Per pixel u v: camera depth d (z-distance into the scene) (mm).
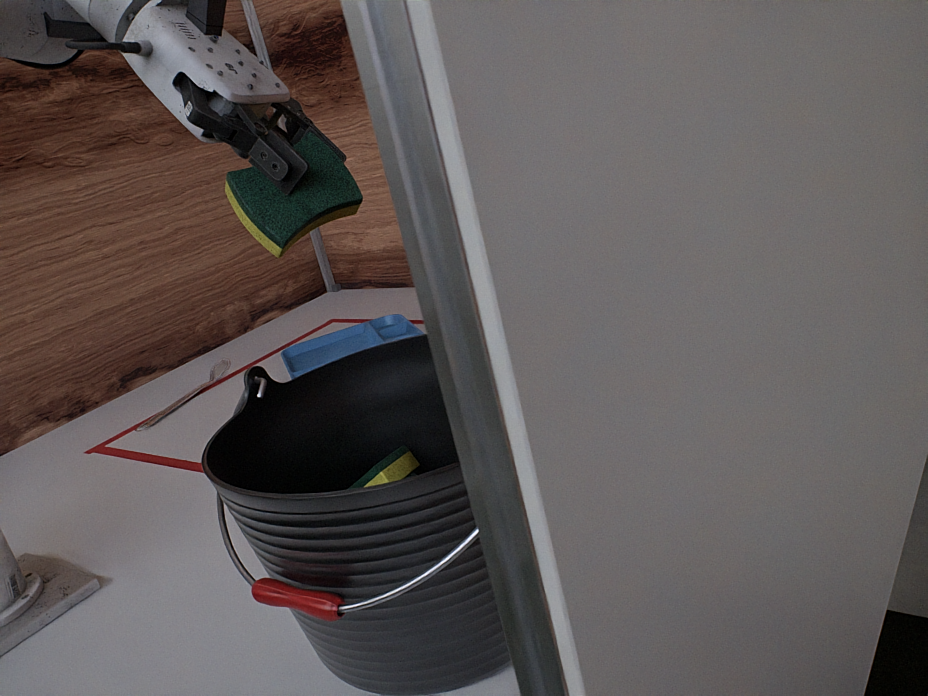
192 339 1840
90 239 1645
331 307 2009
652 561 280
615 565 256
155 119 1759
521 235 210
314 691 716
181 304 1816
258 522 617
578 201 234
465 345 218
